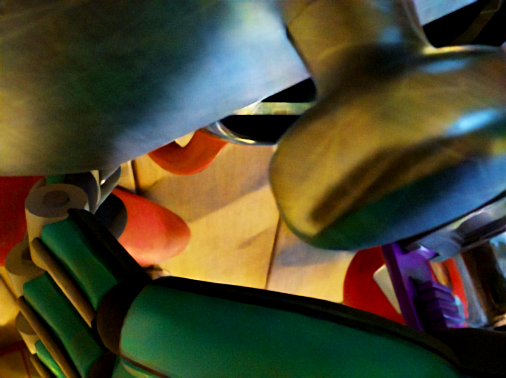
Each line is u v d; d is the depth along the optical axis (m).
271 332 0.118
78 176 0.154
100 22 0.079
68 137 0.099
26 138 0.097
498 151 0.079
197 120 0.108
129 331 0.125
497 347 0.114
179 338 0.122
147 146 0.110
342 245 0.089
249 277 0.668
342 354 0.114
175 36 0.085
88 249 0.139
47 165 0.106
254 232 0.579
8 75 0.083
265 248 0.618
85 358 0.141
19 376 0.611
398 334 0.115
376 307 0.656
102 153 0.107
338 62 0.086
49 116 0.093
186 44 0.087
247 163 0.474
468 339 0.117
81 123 0.096
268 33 0.090
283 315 0.119
